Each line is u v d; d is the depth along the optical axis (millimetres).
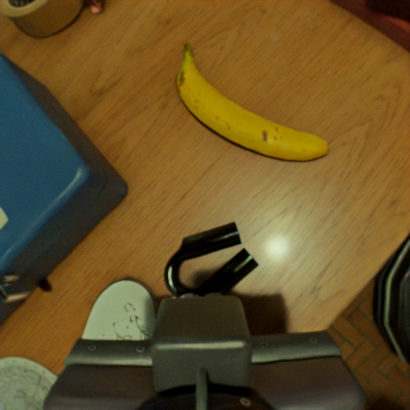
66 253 327
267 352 128
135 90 348
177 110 337
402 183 294
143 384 109
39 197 251
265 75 327
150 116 341
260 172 317
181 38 347
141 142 339
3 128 266
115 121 347
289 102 320
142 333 310
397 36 298
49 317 334
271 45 330
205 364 101
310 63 322
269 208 312
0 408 327
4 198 257
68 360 123
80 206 274
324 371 111
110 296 316
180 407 88
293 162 313
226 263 296
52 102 321
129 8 364
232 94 330
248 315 303
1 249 252
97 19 369
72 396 101
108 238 333
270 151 297
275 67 327
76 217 284
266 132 294
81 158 253
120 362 124
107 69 357
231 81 332
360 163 303
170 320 114
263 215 312
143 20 358
